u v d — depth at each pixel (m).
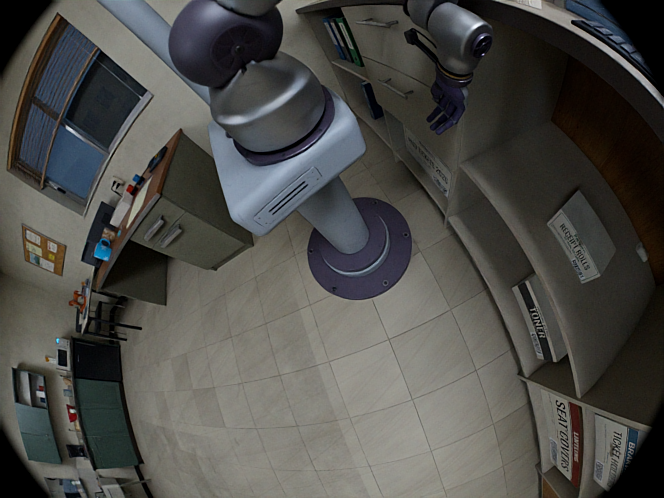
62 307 1.461
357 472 0.643
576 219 0.256
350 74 1.091
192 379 1.220
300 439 0.812
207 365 1.202
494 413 0.530
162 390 1.333
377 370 0.825
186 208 0.889
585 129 0.246
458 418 0.596
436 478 0.491
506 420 0.485
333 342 0.949
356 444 0.715
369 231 0.916
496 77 0.264
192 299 1.476
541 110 0.352
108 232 0.921
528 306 0.516
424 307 0.842
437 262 0.882
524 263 0.621
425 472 0.530
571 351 0.230
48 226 0.789
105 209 1.030
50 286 1.219
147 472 1.071
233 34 0.091
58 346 1.009
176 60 0.097
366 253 0.887
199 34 0.079
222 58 0.105
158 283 1.651
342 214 0.651
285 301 1.127
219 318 1.287
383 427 0.710
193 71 0.110
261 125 0.189
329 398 0.854
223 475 0.833
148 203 0.725
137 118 0.799
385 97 0.667
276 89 0.161
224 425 0.991
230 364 1.131
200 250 1.163
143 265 1.553
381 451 0.659
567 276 0.294
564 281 0.296
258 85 0.146
